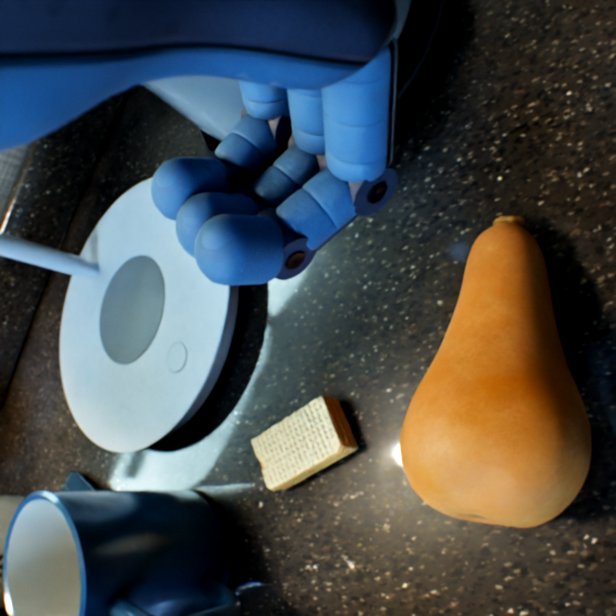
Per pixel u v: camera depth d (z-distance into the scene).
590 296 0.212
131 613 0.217
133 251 0.375
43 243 0.460
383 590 0.240
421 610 0.228
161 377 0.330
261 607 0.277
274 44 0.071
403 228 0.270
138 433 0.334
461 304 0.205
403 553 0.238
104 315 0.381
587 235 0.217
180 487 0.328
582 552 0.195
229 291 0.310
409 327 0.259
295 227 0.116
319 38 0.073
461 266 0.249
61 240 0.471
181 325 0.328
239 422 0.310
